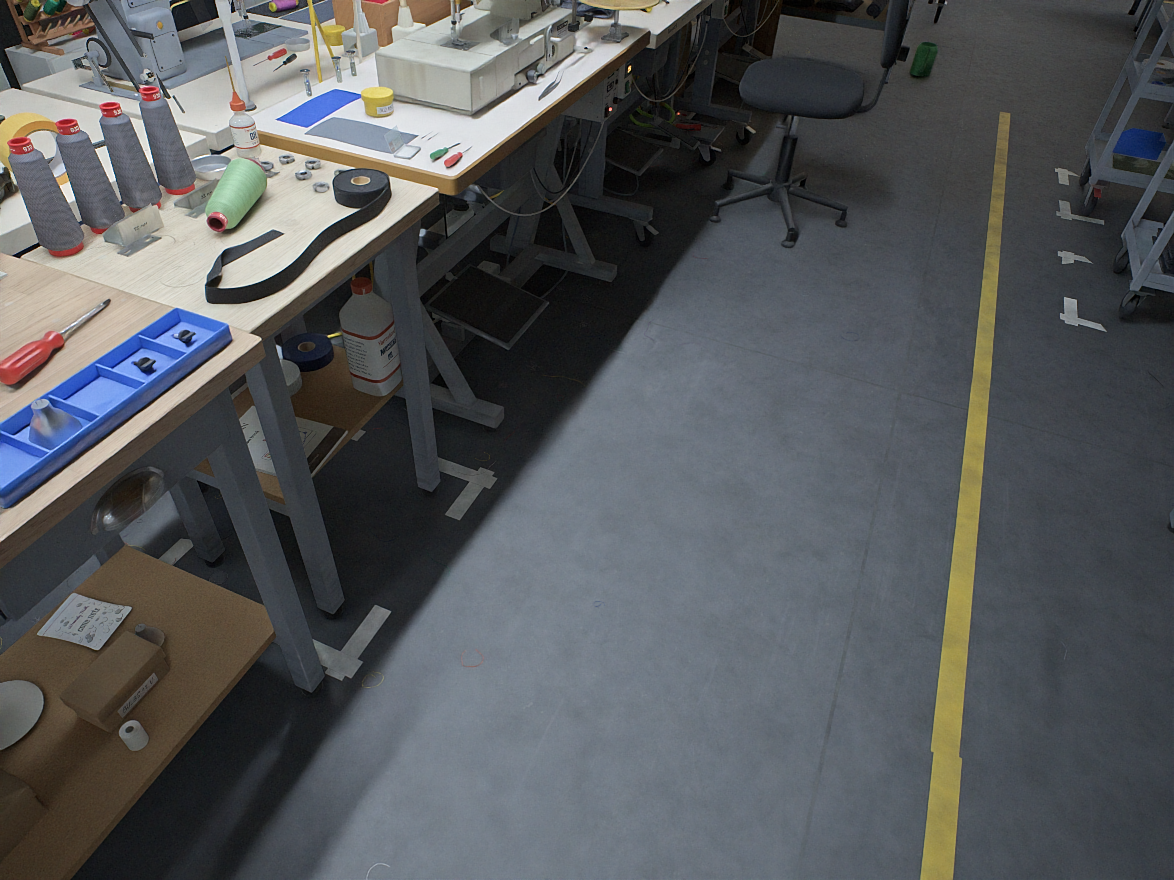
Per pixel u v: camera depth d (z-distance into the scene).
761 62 2.850
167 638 1.359
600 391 2.219
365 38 1.901
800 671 1.592
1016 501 1.972
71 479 0.812
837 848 1.344
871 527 1.886
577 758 1.440
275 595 1.279
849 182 3.306
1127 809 1.415
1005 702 1.561
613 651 1.607
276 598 1.285
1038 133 3.808
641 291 2.612
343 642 1.595
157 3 1.688
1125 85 4.397
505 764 1.426
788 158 2.903
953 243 2.952
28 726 1.225
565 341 2.387
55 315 1.019
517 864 1.304
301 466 1.355
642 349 2.374
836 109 2.580
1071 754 1.487
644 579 1.744
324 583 1.543
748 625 1.667
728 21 3.646
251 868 1.282
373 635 1.609
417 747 1.442
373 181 1.369
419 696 1.516
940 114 3.939
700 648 1.621
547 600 1.692
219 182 1.285
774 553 1.815
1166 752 1.498
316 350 1.681
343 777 1.396
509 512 1.872
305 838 1.319
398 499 1.887
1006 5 5.583
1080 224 3.113
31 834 1.119
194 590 1.433
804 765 1.449
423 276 2.019
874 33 4.930
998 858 1.344
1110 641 1.677
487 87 1.639
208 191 1.340
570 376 2.263
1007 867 1.334
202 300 1.129
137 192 1.276
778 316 2.538
